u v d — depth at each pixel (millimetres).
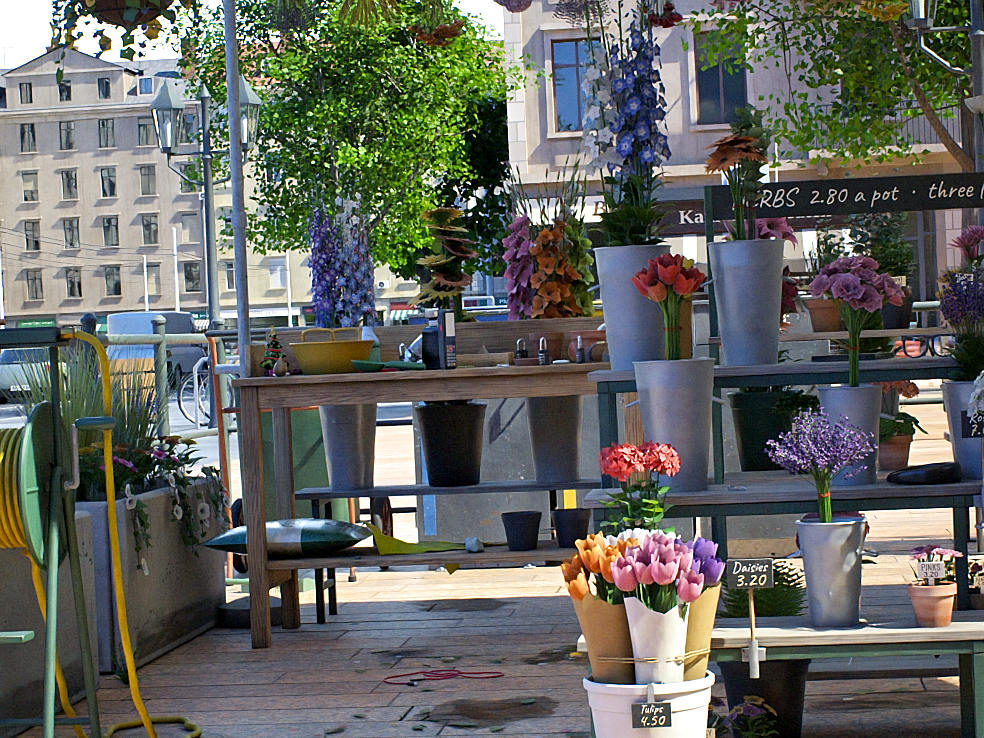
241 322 7429
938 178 7060
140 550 6510
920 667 4916
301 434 8734
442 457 7350
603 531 4661
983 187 7046
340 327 7436
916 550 4363
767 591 4833
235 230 7428
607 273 5045
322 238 7419
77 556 4776
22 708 5405
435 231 7387
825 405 4725
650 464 4449
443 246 7448
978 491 4576
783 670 4694
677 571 4034
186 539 6944
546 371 6683
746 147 4931
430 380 6749
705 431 4750
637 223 5071
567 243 7386
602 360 7187
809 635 4320
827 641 4316
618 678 4115
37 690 5524
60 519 4774
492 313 8870
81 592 4796
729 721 4427
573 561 4129
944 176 7058
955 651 4295
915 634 4298
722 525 6793
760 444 7239
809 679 4927
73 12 6269
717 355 6788
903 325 6840
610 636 4106
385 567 9054
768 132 5179
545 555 6723
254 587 6806
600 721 4121
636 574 4042
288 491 7248
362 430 7399
